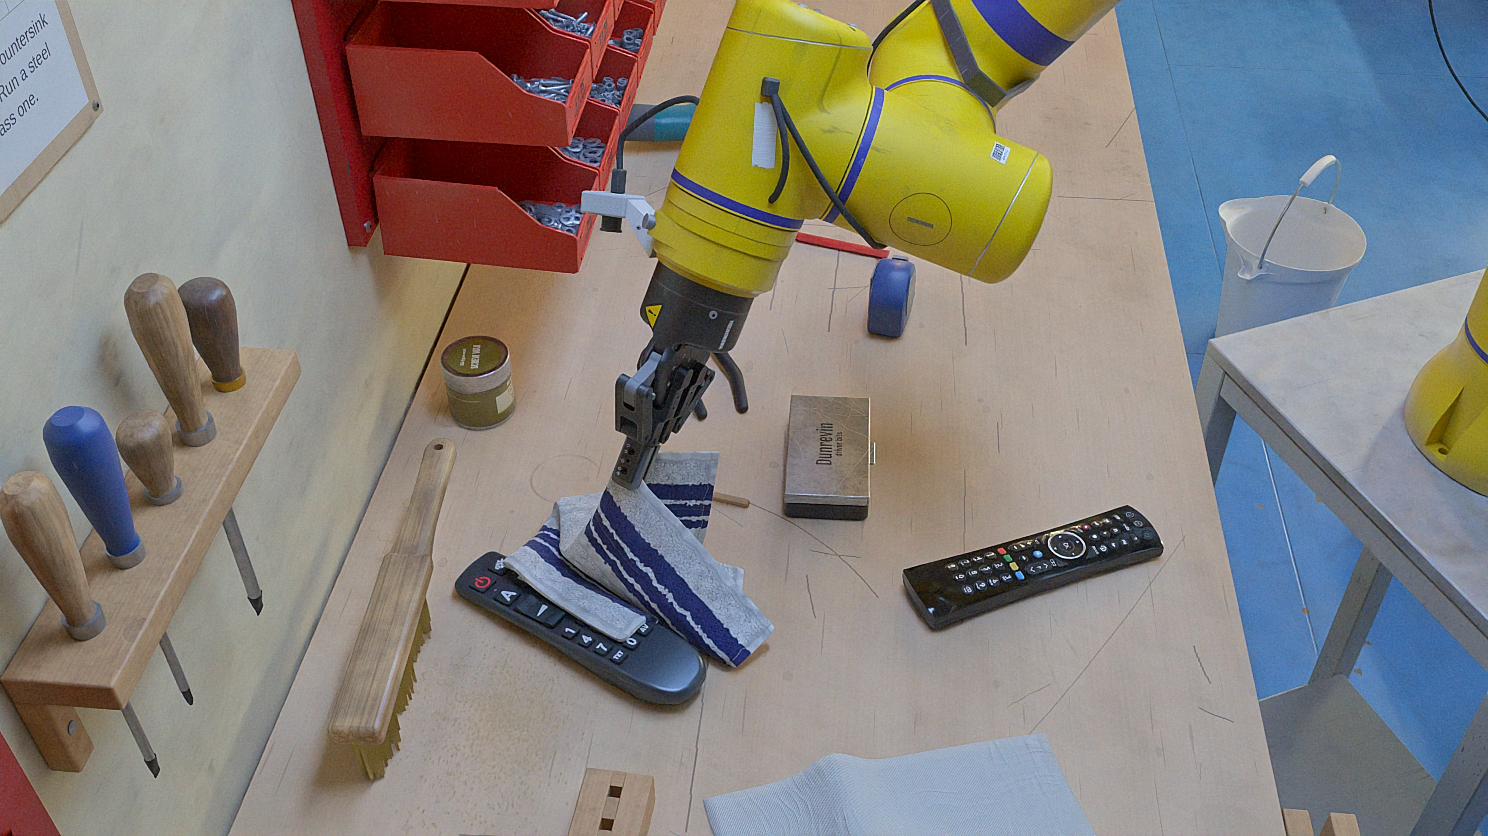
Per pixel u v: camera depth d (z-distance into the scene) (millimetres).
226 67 930
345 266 1163
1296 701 1790
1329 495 1296
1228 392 1407
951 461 1276
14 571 730
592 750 1045
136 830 875
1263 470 2571
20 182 703
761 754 1042
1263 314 2689
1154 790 1017
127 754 857
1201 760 1036
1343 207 3214
